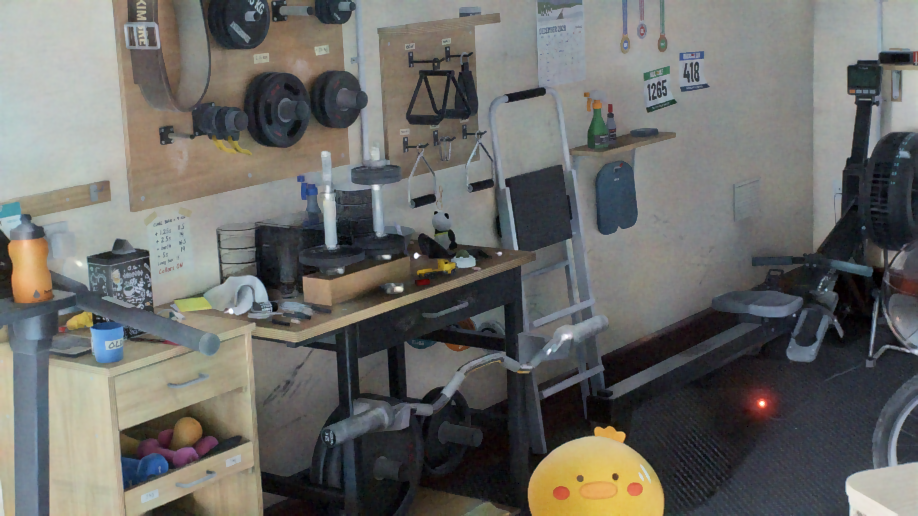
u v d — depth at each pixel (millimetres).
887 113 7079
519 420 4601
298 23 4460
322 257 4013
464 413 4671
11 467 3707
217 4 4138
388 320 4075
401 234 4458
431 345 4833
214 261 4303
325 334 3890
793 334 6164
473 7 5013
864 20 7061
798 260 6415
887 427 4428
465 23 4918
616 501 4537
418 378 5075
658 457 5415
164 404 3592
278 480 4190
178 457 3753
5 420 3687
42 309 3142
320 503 4108
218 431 3900
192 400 3661
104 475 3517
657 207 6210
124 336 3671
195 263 4247
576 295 5790
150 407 3559
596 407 5156
